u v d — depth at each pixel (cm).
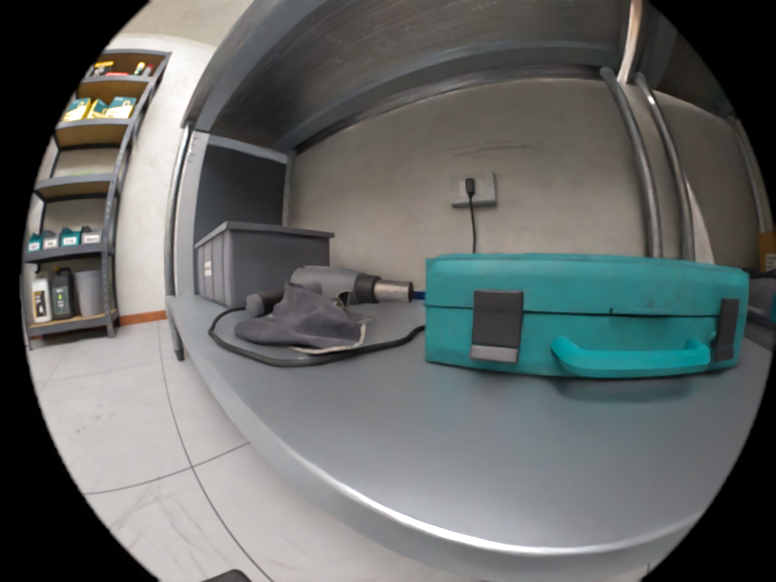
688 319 6.2
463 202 55.3
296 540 12.7
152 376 37.1
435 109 59.2
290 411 9.6
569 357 9.0
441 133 59.5
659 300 7.6
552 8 14.4
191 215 66.8
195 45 57.3
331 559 11.1
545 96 41.5
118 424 14.5
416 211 66.4
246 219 81.4
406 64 45.5
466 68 42.8
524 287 12.2
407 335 21.5
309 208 91.8
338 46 36.3
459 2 21.3
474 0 19.8
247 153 75.9
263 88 46.2
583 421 7.2
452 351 14.8
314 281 38.6
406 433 8.6
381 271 74.6
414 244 67.7
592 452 5.2
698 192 19.5
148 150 70.7
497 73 44.9
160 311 97.4
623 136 31.9
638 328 8.5
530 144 47.1
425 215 65.0
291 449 7.0
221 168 67.0
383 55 41.6
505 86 46.8
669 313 6.9
